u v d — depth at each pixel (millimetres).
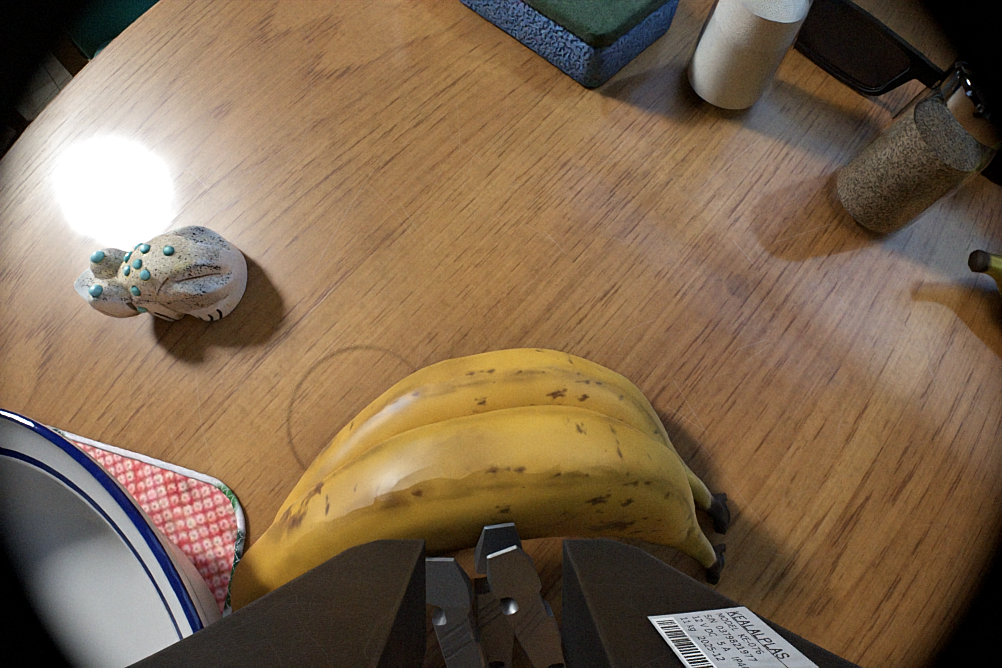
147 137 211
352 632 63
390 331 183
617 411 145
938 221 191
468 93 211
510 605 120
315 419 175
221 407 177
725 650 57
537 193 197
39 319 188
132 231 198
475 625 127
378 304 186
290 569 112
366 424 144
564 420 118
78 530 134
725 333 180
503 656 142
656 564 86
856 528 160
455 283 187
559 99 209
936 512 160
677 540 133
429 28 222
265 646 58
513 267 189
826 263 186
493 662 149
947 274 184
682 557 160
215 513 165
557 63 209
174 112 214
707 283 185
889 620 151
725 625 63
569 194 196
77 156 211
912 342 177
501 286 187
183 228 172
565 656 92
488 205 196
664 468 122
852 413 171
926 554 156
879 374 174
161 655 53
